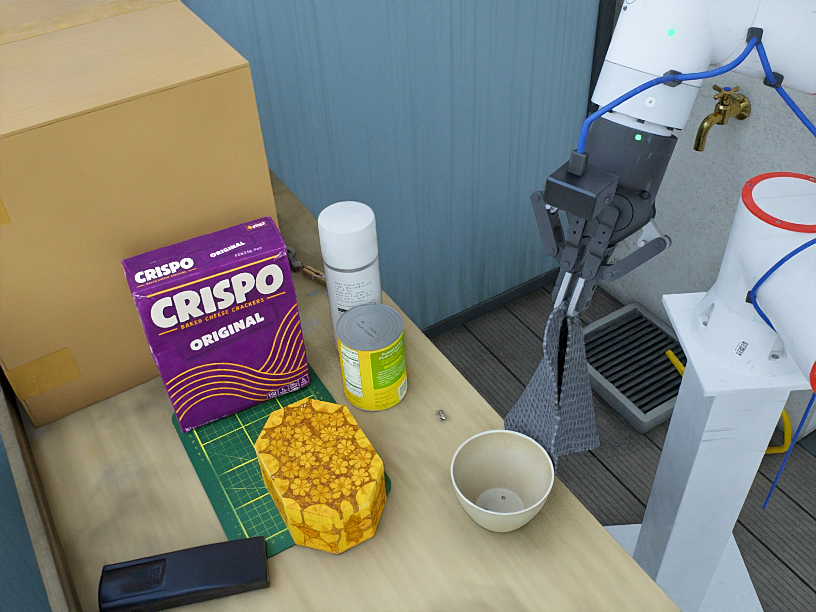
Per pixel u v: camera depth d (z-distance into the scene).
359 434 0.812
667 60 0.596
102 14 0.927
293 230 1.196
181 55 0.830
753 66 0.623
